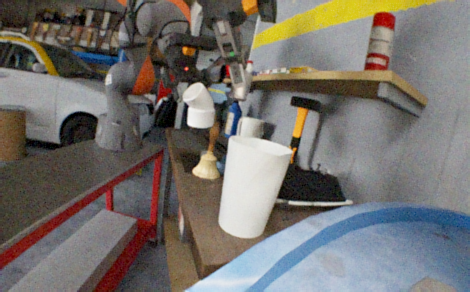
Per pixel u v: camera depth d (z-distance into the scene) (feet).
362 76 1.317
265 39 4.198
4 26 17.614
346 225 0.437
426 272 0.328
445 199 1.190
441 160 1.252
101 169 2.368
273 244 0.292
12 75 6.239
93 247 2.798
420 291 0.228
